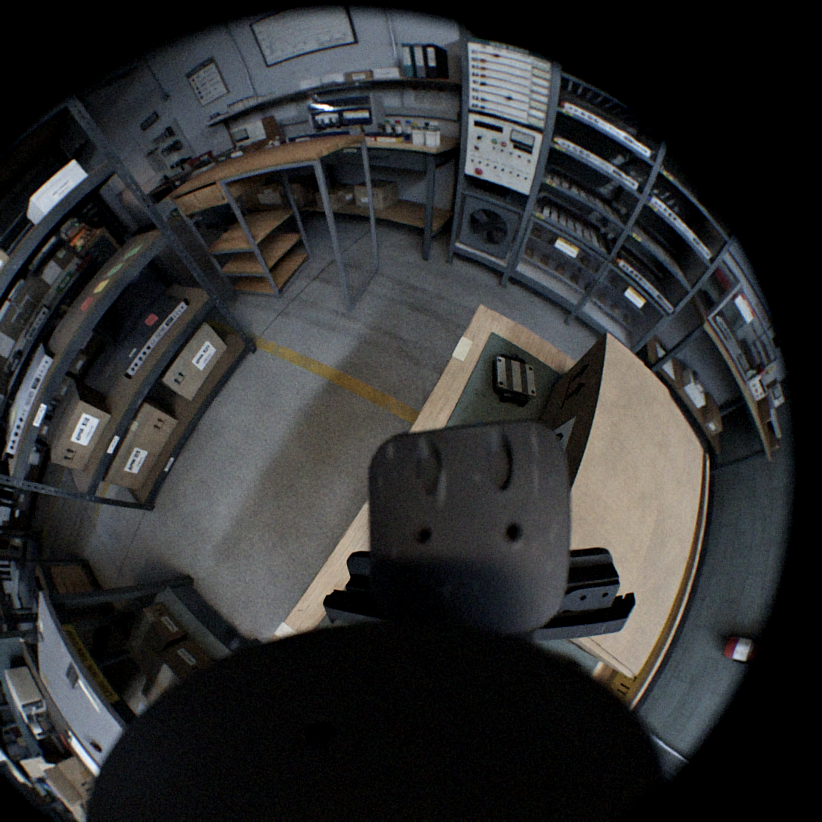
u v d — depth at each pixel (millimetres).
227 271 1427
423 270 1455
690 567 124
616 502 137
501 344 344
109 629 1250
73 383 810
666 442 126
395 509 59
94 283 645
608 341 168
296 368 1407
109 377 1025
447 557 52
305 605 312
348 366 1355
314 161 542
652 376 143
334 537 1169
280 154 567
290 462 1285
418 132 544
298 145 600
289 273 1551
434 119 605
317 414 1319
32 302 907
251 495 1281
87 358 1749
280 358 1444
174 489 1375
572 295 1071
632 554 120
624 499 135
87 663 376
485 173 657
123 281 599
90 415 834
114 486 1489
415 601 54
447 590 51
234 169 604
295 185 1403
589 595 70
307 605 311
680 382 721
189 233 2368
